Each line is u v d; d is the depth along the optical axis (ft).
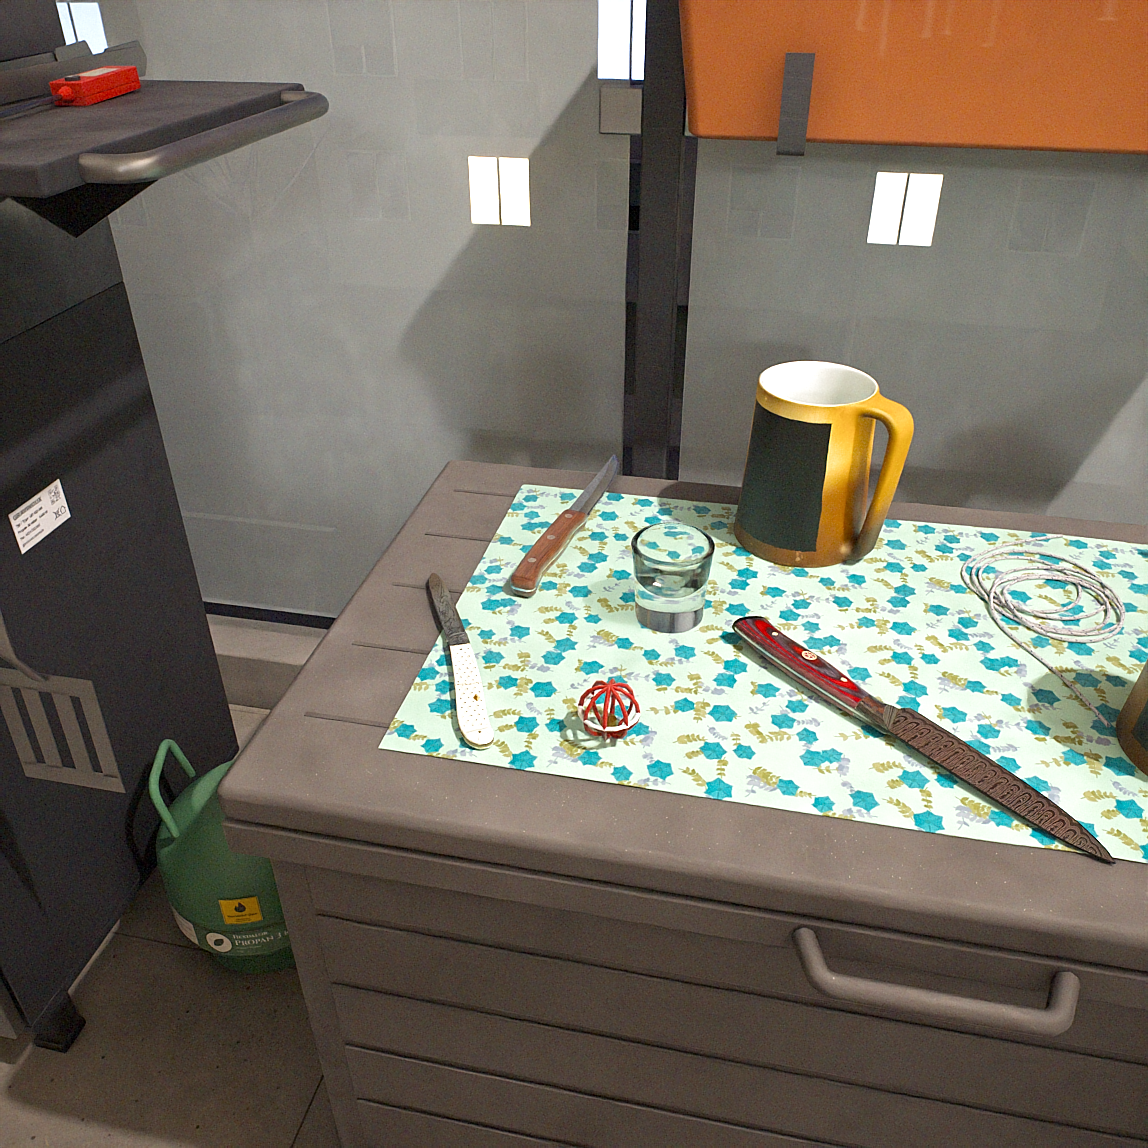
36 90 2.481
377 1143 2.742
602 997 2.172
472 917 2.119
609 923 2.035
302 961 2.366
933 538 2.792
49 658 3.112
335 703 2.223
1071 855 1.851
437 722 2.162
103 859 3.495
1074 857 1.847
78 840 3.349
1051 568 2.643
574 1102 2.420
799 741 2.106
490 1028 2.327
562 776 2.030
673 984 2.098
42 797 3.150
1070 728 2.134
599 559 2.709
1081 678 2.274
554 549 2.658
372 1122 2.685
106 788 2.635
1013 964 1.794
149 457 3.499
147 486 3.507
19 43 2.715
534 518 2.900
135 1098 3.358
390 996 2.350
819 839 1.887
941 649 2.368
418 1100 2.571
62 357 3.019
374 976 2.314
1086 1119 2.049
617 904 1.933
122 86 2.505
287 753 2.090
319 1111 3.320
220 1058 3.477
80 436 3.138
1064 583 2.600
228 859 3.425
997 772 2.008
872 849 1.866
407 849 1.996
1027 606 2.514
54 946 3.286
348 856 2.029
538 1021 2.288
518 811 1.951
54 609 3.109
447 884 2.010
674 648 2.377
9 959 3.082
